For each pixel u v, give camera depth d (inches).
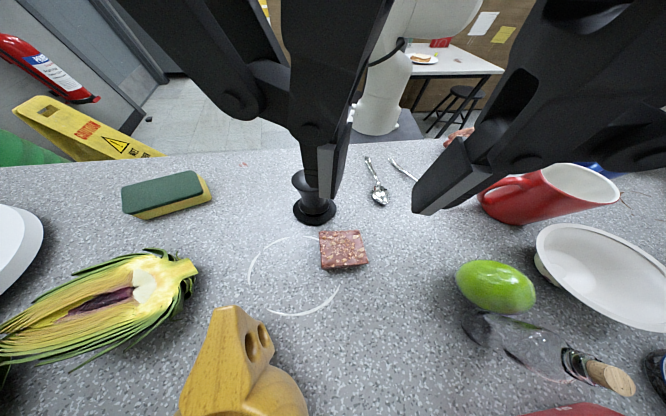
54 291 5.68
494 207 10.36
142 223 9.56
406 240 9.69
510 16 54.50
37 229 8.32
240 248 9.01
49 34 47.13
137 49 75.77
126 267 6.81
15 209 8.52
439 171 2.60
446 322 7.55
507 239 10.02
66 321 5.29
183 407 3.93
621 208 11.78
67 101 46.78
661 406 6.35
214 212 10.16
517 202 9.17
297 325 7.25
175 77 94.94
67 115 39.02
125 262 6.93
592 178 8.53
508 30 57.92
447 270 8.84
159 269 7.12
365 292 8.08
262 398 4.25
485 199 10.43
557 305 8.14
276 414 4.05
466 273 7.03
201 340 6.83
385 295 8.05
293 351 6.77
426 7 13.09
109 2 66.52
